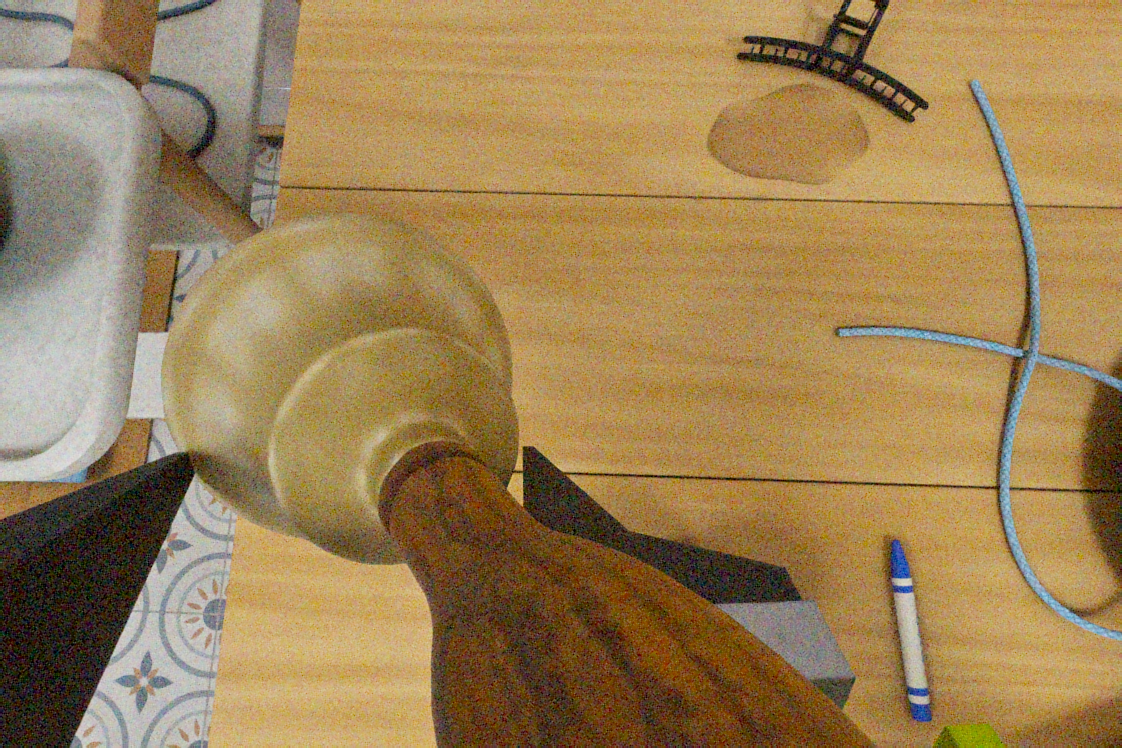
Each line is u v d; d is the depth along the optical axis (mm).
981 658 298
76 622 97
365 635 304
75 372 328
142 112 344
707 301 333
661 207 343
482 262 338
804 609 76
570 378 326
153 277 1129
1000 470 313
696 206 343
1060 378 322
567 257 338
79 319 333
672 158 348
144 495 115
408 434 91
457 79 359
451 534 64
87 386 326
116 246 327
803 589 305
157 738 995
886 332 324
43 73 347
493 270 338
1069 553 306
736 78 356
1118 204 339
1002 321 328
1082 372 312
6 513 1056
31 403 325
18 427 323
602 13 365
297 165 351
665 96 355
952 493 313
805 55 358
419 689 300
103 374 315
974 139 347
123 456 1070
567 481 115
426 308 121
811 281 334
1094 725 292
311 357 99
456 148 351
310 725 297
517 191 347
